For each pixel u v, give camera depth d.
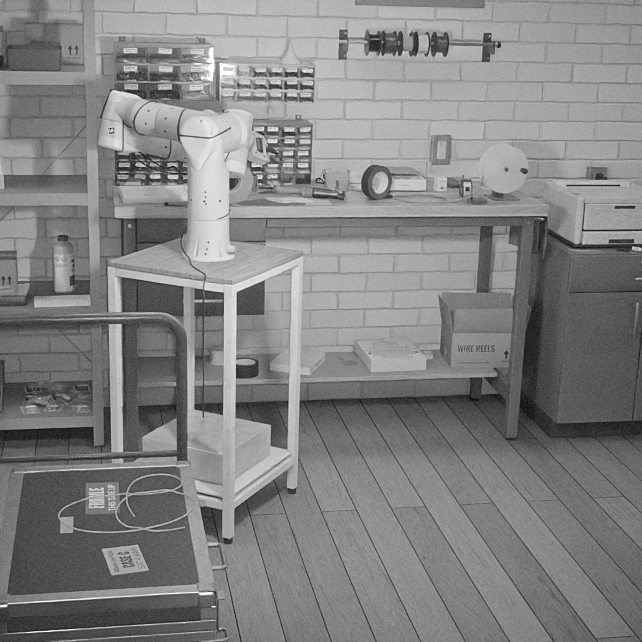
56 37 4.192
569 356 4.378
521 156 4.272
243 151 3.899
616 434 4.571
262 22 4.410
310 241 4.674
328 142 4.578
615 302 4.350
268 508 3.855
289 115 4.523
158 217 3.969
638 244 4.419
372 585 3.384
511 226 4.624
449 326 4.591
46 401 4.325
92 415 4.280
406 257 4.762
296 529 3.714
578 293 4.314
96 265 4.128
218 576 3.409
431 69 4.570
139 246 4.037
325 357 4.653
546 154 4.746
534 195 4.785
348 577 3.425
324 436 4.477
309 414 4.699
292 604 3.268
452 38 4.551
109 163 4.454
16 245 4.478
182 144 3.516
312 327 4.775
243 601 3.276
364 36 4.490
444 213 4.141
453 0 4.505
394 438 4.478
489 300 4.772
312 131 4.407
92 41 3.920
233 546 3.591
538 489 4.063
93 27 3.909
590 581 3.445
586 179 4.792
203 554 2.323
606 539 3.710
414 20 4.506
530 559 3.566
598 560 3.572
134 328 4.111
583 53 4.658
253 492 3.692
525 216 4.249
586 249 4.373
